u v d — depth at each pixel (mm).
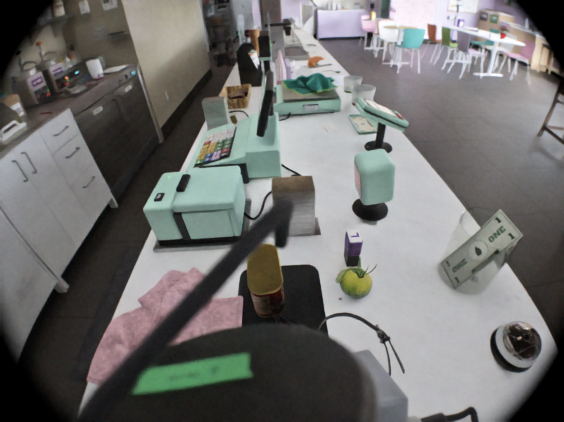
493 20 6510
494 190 2063
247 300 498
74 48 2309
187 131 3313
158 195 568
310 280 524
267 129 867
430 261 543
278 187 555
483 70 5157
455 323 437
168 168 2632
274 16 1919
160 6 3039
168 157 2812
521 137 2767
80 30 2311
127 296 520
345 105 1260
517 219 1792
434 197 701
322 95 1152
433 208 668
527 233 1681
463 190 2087
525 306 442
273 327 73
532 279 1406
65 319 1398
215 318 442
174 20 3506
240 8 10185
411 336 429
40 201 1406
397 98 3812
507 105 3550
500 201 1955
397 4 7007
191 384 51
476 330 422
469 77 4694
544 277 1403
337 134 1023
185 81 3933
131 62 2562
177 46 3625
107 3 2171
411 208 673
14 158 1225
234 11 10246
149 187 2392
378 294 495
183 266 574
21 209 1267
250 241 51
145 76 2703
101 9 2217
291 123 1130
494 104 3575
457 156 2494
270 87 704
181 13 3778
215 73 5695
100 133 2005
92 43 2406
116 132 2224
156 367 59
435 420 121
